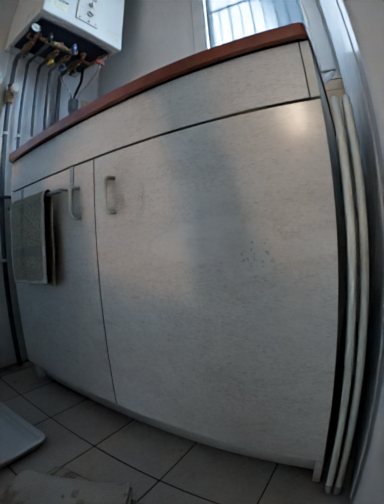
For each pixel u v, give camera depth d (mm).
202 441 577
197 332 504
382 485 238
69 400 768
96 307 644
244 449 523
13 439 526
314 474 411
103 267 622
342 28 342
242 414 465
